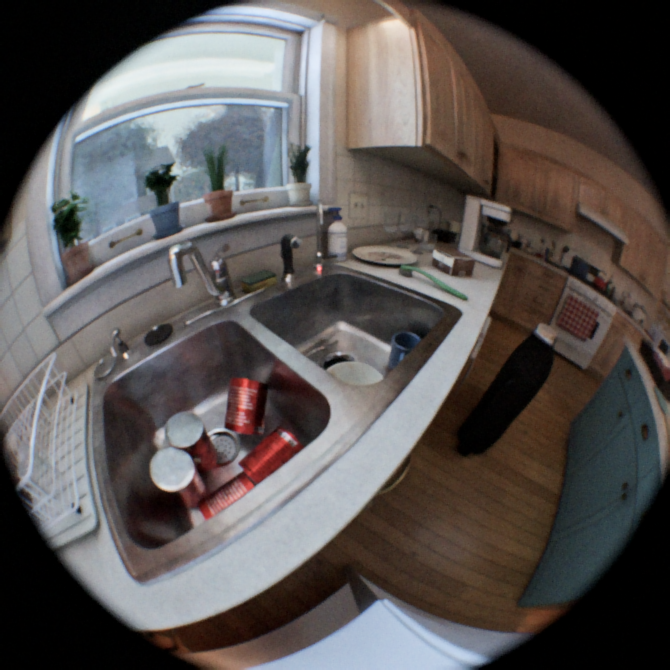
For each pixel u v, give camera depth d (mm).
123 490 164
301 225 691
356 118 540
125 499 153
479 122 719
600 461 409
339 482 213
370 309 707
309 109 488
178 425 337
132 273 363
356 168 735
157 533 161
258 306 543
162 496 263
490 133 954
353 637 63
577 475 555
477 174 951
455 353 388
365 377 562
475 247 1016
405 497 899
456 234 1321
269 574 122
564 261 1577
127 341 408
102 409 239
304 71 364
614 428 404
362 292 702
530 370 671
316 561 643
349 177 737
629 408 327
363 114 514
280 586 517
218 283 457
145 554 91
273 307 580
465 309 532
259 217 538
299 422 433
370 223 962
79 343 283
